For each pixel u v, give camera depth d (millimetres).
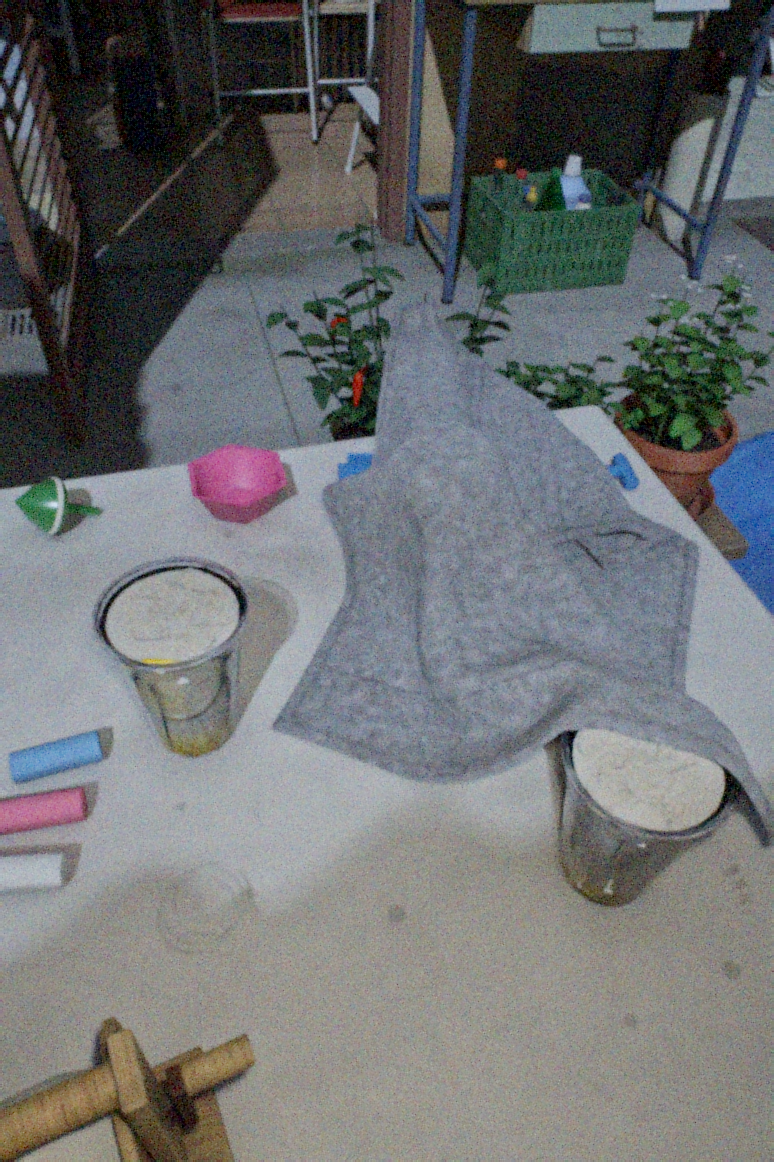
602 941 522
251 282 2676
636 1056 477
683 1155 444
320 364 2339
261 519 793
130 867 546
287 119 3834
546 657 543
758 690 667
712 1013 494
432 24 2507
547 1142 446
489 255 2653
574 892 544
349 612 702
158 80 3686
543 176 2751
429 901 536
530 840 569
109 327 2444
